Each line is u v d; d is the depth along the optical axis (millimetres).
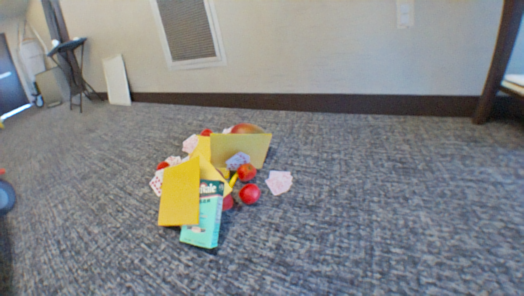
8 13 3262
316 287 209
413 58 424
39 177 836
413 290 119
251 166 552
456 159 242
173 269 339
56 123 1775
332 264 234
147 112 1412
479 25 225
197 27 1038
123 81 1653
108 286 307
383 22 465
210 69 1104
